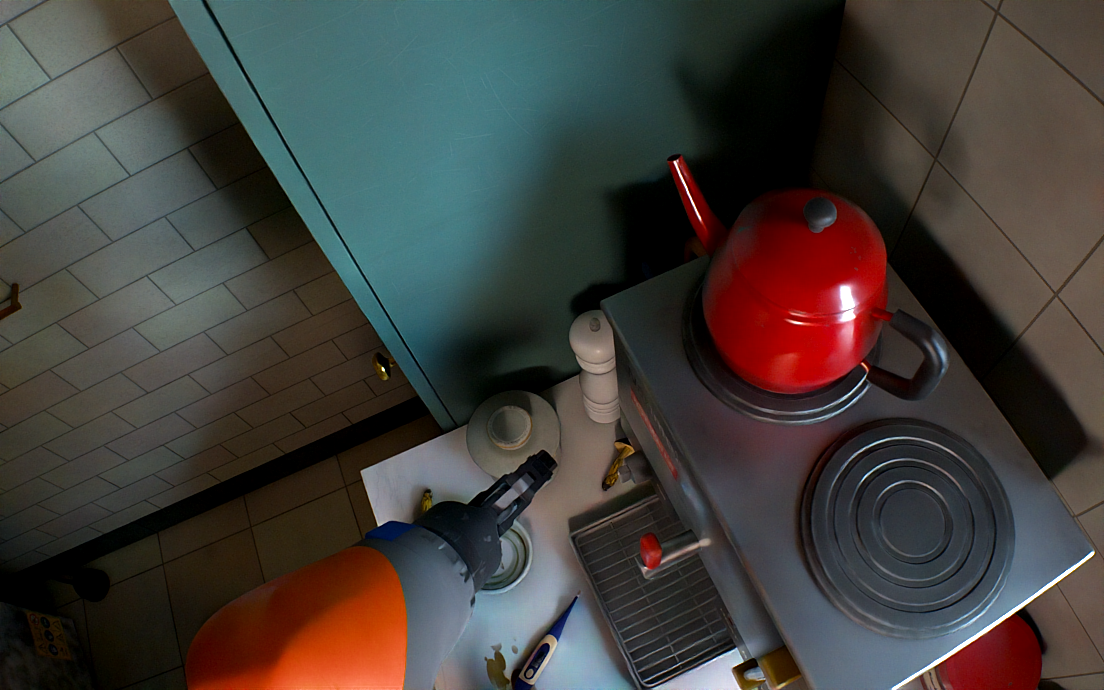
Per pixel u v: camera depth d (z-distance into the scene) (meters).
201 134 0.962
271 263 1.236
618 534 0.803
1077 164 0.393
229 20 0.373
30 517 1.534
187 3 0.354
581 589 0.782
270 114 0.438
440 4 0.424
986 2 0.406
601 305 0.551
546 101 0.529
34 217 0.931
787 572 0.433
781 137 0.685
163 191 1.009
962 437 0.456
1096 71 0.348
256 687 0.333
